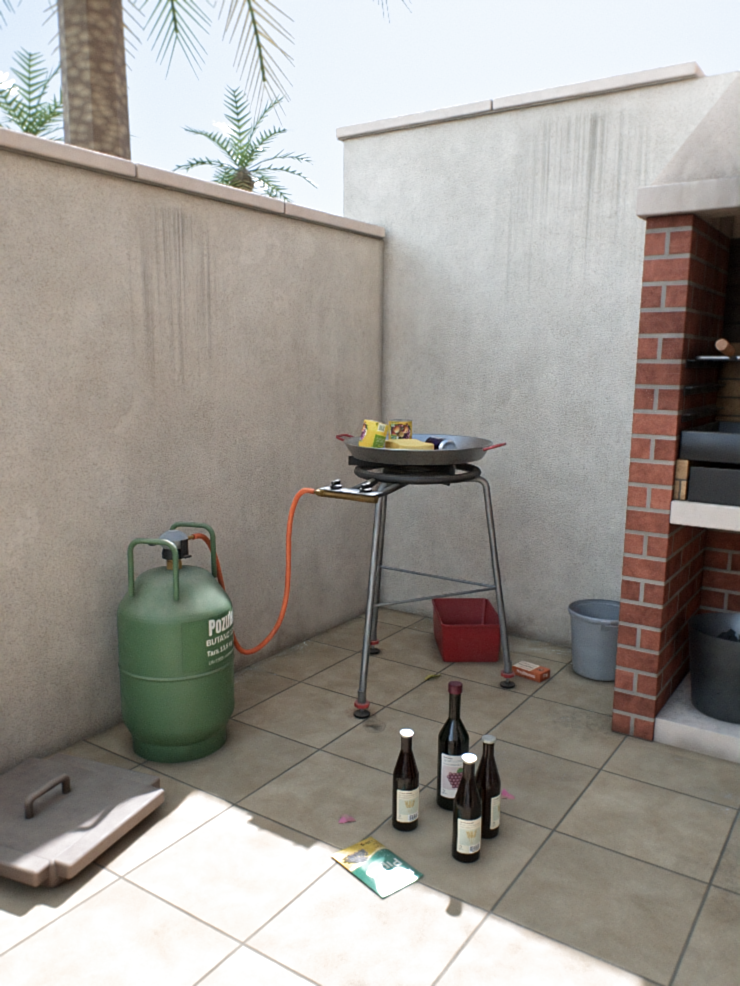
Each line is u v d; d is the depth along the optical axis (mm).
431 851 1713
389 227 3128
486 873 1641
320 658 2814
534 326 2857
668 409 2066
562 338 2806
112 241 2103
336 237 2895
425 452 2247
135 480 2251
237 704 2432
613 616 2778
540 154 2758
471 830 1658
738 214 1981
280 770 2044
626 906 1546
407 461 2274
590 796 1937
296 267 2729
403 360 3178
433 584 3248
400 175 3070
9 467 1929
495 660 2793
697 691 2245
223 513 2561
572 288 2762
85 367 2076
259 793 1935
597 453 2795
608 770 2061
